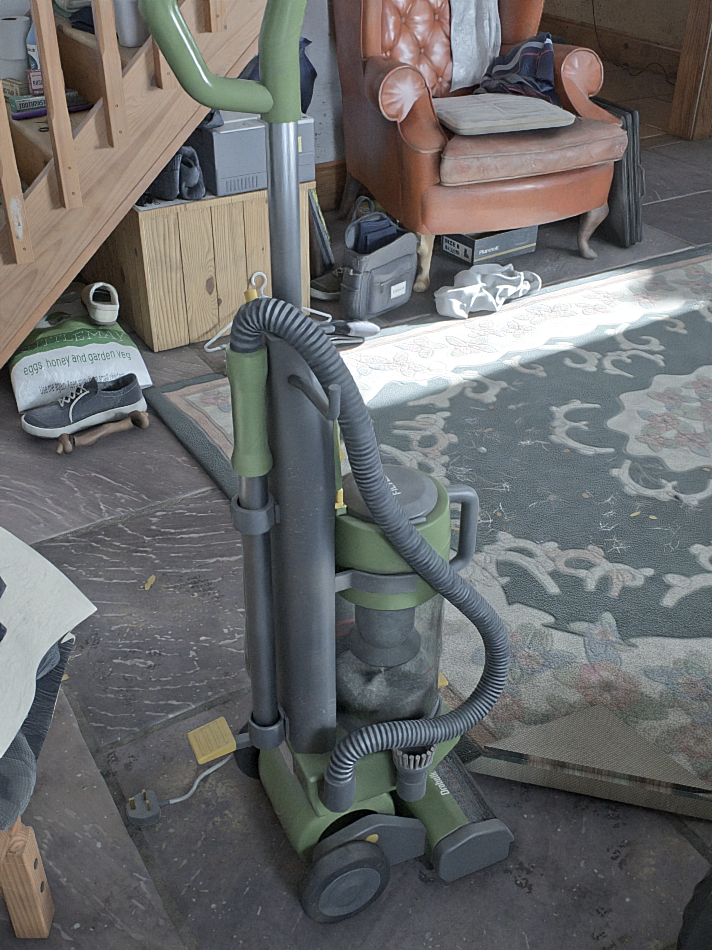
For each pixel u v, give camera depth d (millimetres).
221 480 2279
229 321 2903
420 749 1334
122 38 2537
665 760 1571
